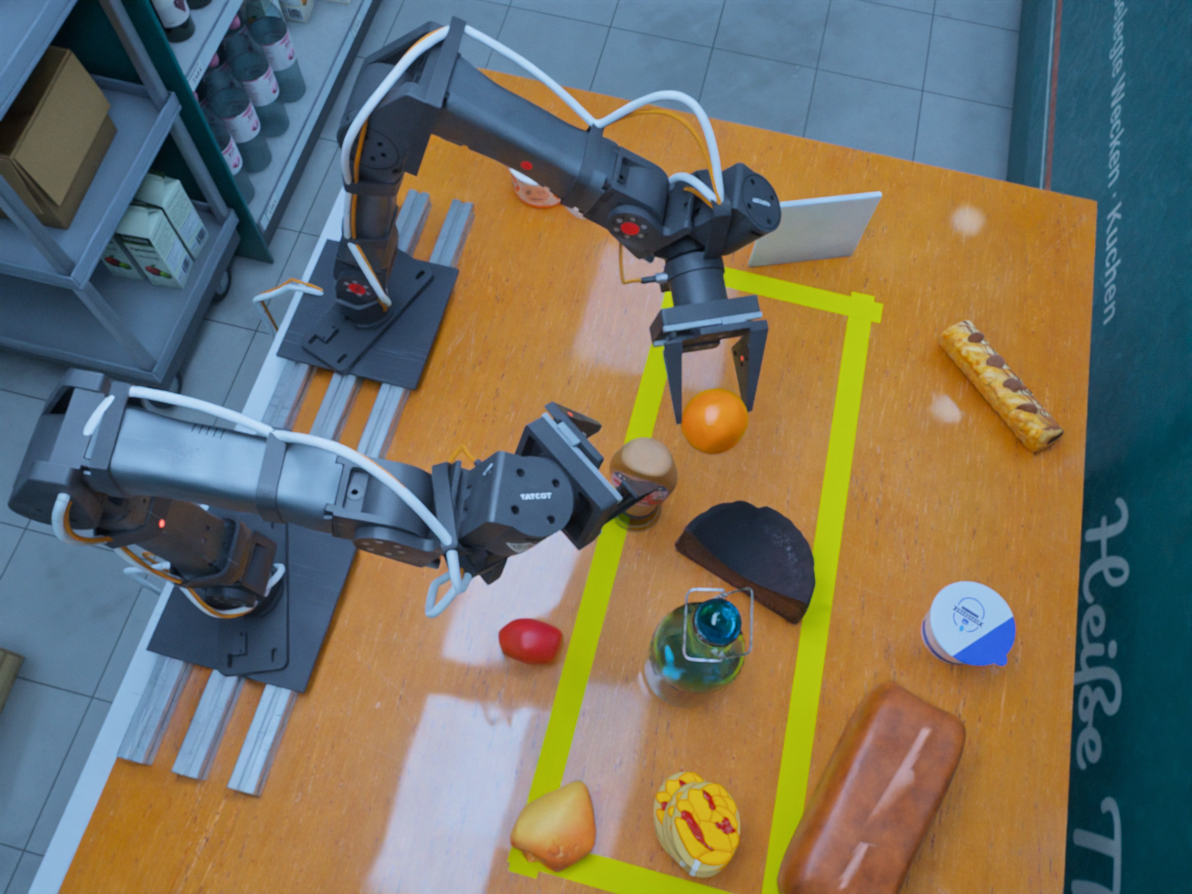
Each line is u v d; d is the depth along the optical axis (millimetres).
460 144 842
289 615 1043
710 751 1033
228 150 2031
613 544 1123
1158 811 1196
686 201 881
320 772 1014
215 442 659
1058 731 1050
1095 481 1573
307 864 979
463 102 794
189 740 995
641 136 1366
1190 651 1209
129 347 1828
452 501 675
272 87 2150
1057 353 1241
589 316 1245
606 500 747
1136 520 1415
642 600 1097
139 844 982
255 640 1022
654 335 946
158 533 777
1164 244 1532
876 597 1105
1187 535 1277
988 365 1181
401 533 674
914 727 962
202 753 990
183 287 2028
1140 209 1647
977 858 997
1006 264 1294
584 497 765
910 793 935
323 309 1198
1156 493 1378
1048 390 1219
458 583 668
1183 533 1287
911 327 1251
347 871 977
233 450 660
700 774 1023
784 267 1283
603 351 1225
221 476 652
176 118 1795
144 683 1049
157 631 1033
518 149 827
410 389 1161
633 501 832
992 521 1146
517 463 658
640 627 1085
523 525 646
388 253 1038
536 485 660
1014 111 2522
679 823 928
